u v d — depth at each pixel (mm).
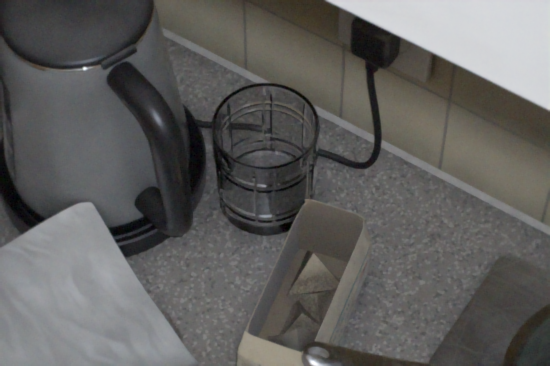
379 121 1208
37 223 1217
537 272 1201
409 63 1160
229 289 1198
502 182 1220
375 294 1196
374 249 1220
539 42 425
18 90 1093
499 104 1147
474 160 1220
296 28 1230
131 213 1187
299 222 1188
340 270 1207
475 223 1235
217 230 1230
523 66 438
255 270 1208
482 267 1210
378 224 1234
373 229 1231
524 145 1166
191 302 1191
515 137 1166
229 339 1172
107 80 1070
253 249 1220
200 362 1160
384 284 1201
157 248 1220
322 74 1257
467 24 439
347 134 1287
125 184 1159
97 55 1054
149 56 1093
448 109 1190
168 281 1202
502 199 1237
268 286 1156
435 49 456
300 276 1162
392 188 1255
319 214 1167
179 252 1218
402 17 454
